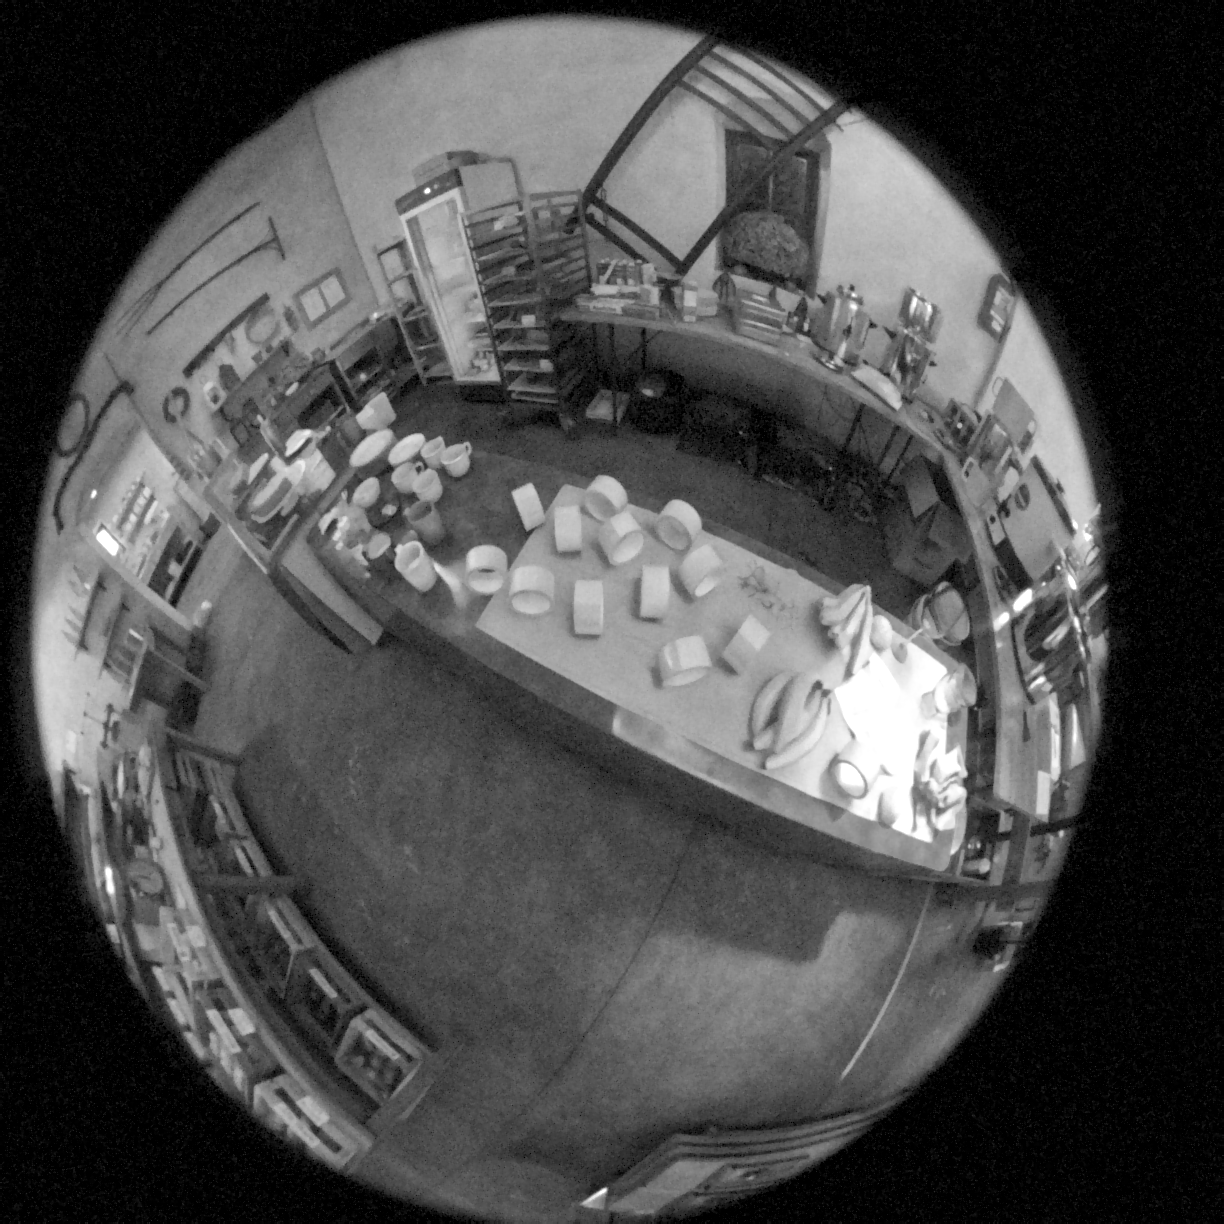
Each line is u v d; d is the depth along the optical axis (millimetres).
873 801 424
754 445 1897
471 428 2341
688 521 637
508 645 677
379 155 824
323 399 2398
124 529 1464
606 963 917
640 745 564
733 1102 430
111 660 810
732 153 660
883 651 540
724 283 1355
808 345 1157
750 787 500
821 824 439
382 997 849
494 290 1447
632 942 945
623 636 651
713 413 1743
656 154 781
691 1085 551
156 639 1353
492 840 1180
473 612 721
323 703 1531
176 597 2656
